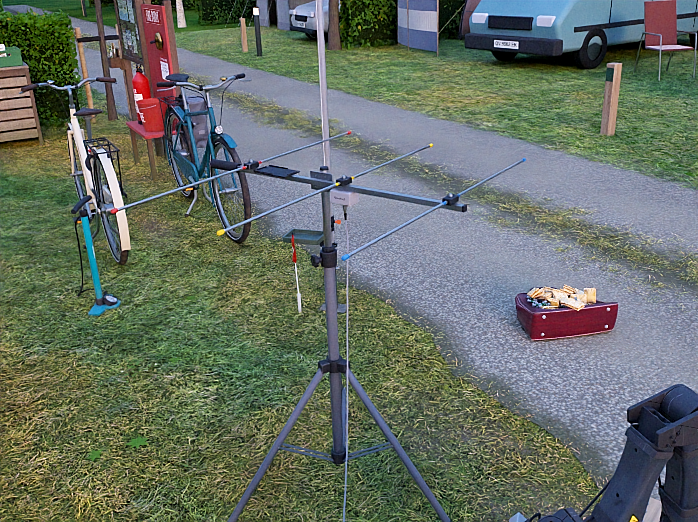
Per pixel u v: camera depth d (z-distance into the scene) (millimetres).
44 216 5520
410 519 2371
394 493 2486
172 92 6164
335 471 2604
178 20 23517
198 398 3090
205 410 3003
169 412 2991
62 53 8190
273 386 3148
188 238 4935
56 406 3074
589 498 2430
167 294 4069
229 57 14926
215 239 4904
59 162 7103
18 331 3712
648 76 10474
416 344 3438
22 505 2493
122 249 4158
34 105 7668
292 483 2558
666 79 10130
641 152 6583
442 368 3241
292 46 16392
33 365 3407
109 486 2581
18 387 3229
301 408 2295
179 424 2891
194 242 4866
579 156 6524
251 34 19834
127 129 8478
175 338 3581
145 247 4793
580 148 6736
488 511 2391
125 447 2790
